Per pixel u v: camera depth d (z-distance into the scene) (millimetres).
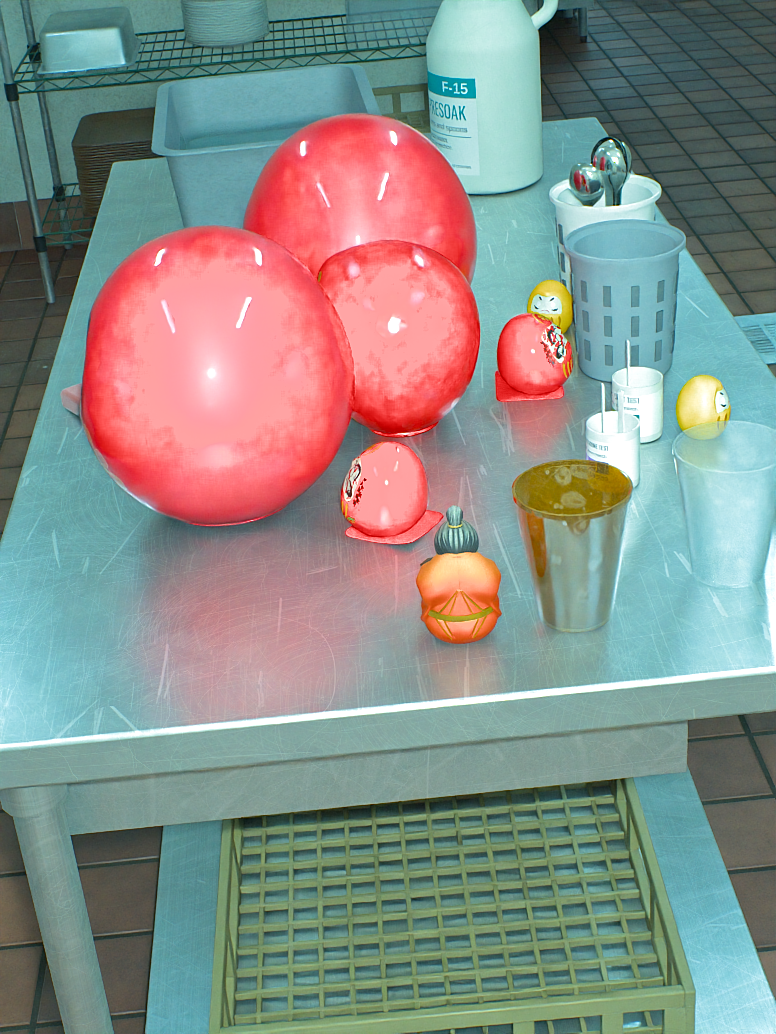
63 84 4731
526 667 1189
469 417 1572
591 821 2010
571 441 1509
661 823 2008
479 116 2121
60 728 1167
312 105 2363
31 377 4060
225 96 2347
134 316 1295
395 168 1580
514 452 1498
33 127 4785
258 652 1235
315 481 1401
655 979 1763
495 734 1175
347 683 1189
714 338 1695
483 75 2095
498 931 1858
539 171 2201
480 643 1222
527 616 1250
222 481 1319
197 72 4740
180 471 1312
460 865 1949
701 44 6595
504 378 1602
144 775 1174
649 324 1582
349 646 1232
